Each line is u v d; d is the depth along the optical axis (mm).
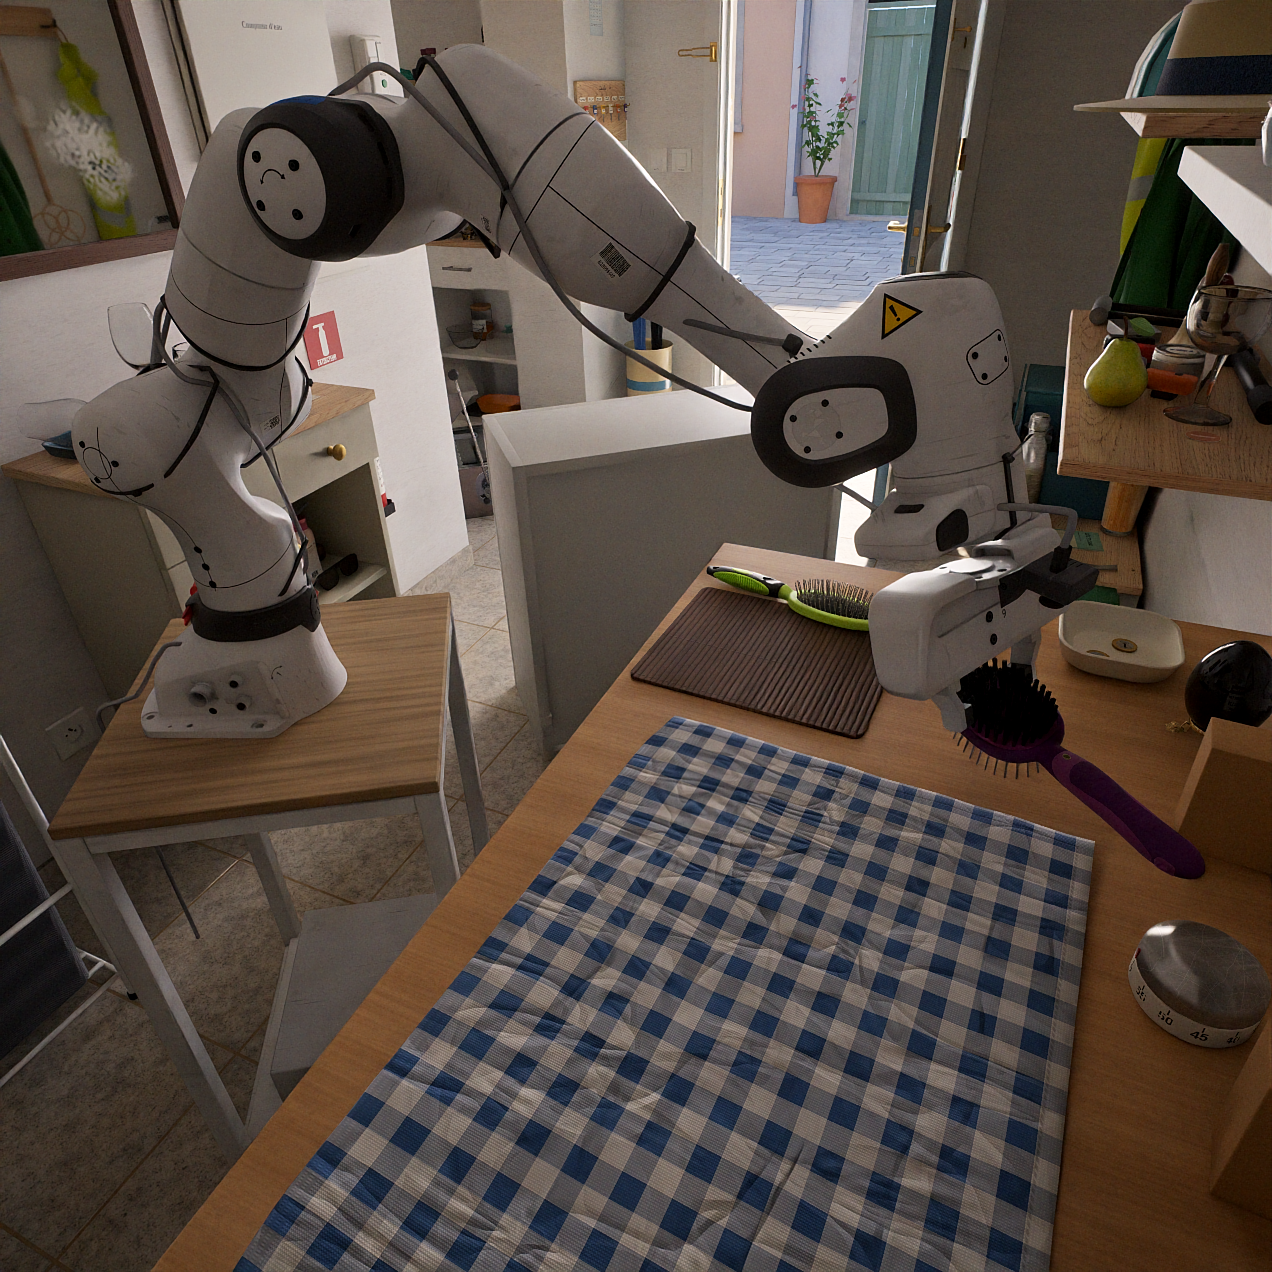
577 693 2049
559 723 2076
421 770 898
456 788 2022
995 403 568
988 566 626
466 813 1951
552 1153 461
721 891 609
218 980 1594
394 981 558
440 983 556
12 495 1556
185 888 1782
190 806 859
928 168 2288
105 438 736
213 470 804
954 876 617
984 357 557
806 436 585
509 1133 470
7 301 1486
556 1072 500
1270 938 572
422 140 589
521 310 3452
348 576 2037
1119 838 650
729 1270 414
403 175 603
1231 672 694
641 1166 455
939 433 576
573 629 1954
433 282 3640
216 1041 1492
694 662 854
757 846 646
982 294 554
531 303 3419
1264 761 579
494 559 3011
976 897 601
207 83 1721
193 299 716
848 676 828
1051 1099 480
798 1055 505
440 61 576
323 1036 1226
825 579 1000
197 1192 1286
